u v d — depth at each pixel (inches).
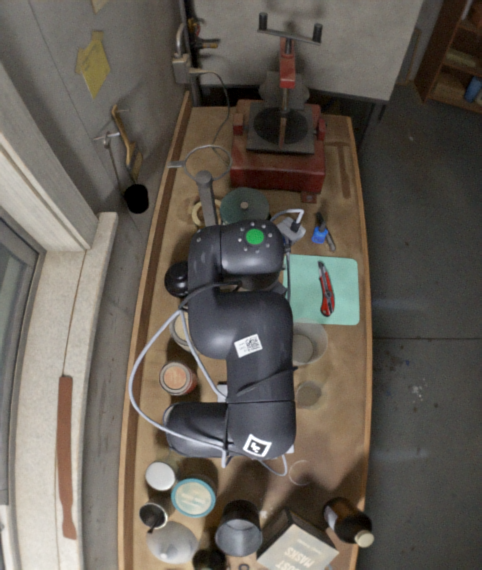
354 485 32.54
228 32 44.86
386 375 70.99
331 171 46.50
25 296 21.68
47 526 16.83
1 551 14.76
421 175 89.92
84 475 22.74
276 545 24.74
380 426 67.10
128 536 28.83
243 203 28.16
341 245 42.47
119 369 31.85
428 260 80.49
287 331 15.98
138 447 34.21
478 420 66.05
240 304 15.92
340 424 35.09
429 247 81.77
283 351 15.51
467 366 70.89
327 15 40.12
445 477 61.77
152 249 38.89
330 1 37.57
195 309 16.03
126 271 33.02
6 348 19.68
